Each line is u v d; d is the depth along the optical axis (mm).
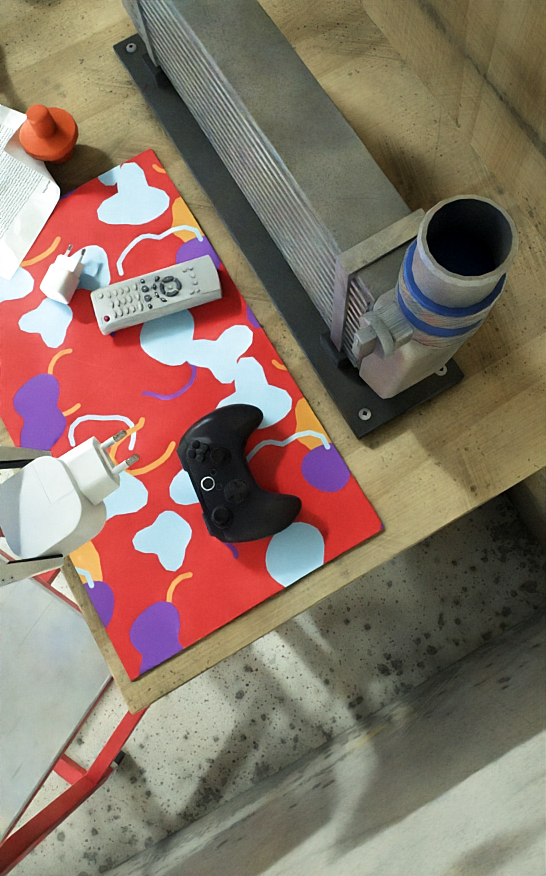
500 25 720
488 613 1492
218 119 667
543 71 698
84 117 834
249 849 1044
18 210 806
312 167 552
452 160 791
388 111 811
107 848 1426
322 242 562
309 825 999
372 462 716
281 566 693
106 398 746
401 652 1484
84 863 1422
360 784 1050
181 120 807
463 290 407
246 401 736
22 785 748
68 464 411
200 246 781
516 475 704
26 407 748
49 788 1461
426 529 697
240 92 572
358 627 1501
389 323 473
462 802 775
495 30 732
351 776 1116
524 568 1509
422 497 704
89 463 408
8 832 766
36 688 771
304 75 572
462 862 643
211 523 669
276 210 652
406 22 886
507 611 1491
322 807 1046
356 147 554
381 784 995
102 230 793
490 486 703
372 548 695
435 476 709
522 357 732
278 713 1470
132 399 744
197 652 682
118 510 716
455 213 422
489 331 741
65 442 737
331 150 554
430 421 722
